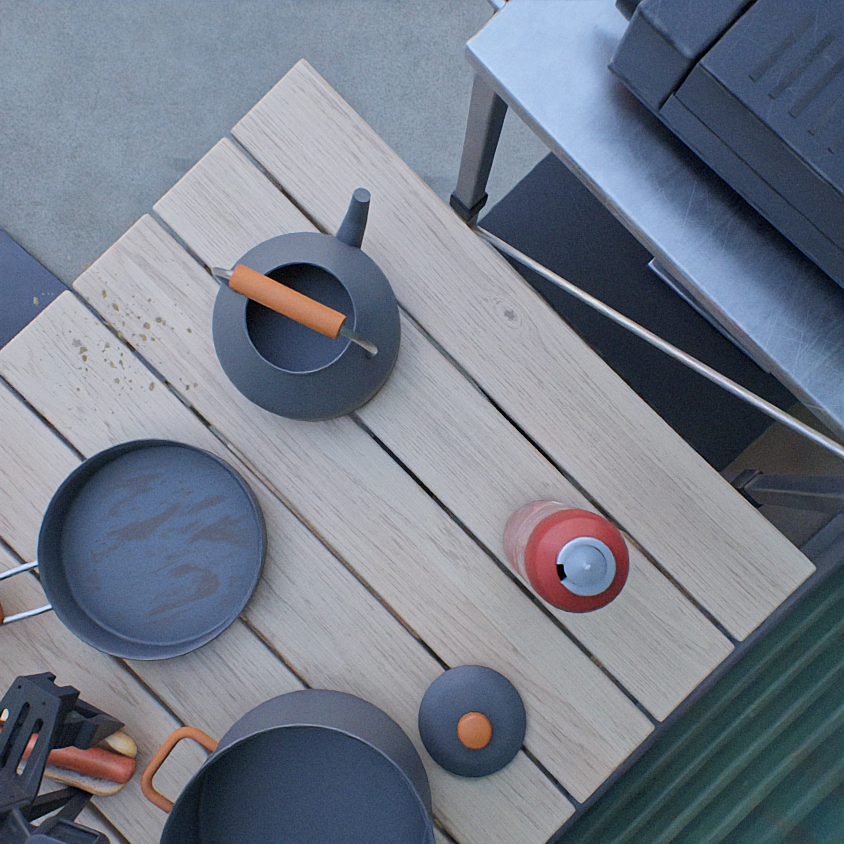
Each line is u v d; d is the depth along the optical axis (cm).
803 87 56.5
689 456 75.8
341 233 71.2
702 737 125.6
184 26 148.5
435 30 148.2
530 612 75.4
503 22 67.0
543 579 58.5
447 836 75.8
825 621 125.9
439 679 74.4
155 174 147.8
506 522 75.7
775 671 125.1
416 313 76.4
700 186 66.5
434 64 148.0
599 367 76.1
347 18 148.4
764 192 62.4
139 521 75.5
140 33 148.5
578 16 66.9
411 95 147.9
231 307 69.5
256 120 77.0
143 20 148.6
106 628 75.2
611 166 66.6
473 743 71.1
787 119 56.5
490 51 66.9
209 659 75.5
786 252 66.3
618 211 67.0
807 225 61.7
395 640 75.4
